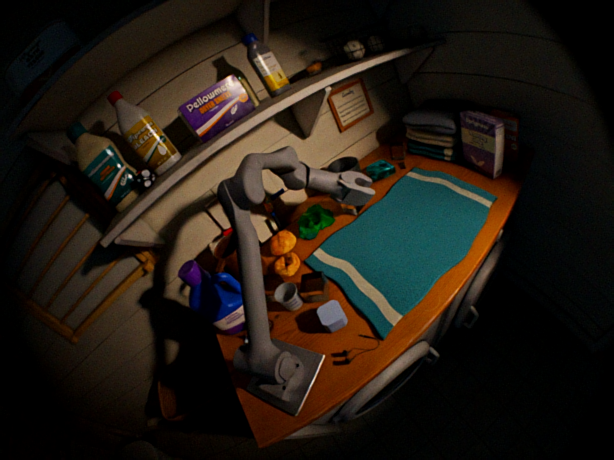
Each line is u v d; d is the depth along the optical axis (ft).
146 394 3.939
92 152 1.337
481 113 1.400
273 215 2.848
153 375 3.719
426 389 2.888
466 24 1.038
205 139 1.651
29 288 1.988
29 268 1.900
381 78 2.556
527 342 2.076
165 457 3.054
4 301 1.852
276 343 1.854
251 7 1.303
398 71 2.527
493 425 1.702
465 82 1.772
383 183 2.541
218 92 1.499
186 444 4.189
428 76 2.251
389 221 2.099
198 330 3.573
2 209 1.465
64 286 2.195
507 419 1.582
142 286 2.791
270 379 1.279
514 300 2.676
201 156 1.449
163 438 4.525
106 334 2.886
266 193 2.803
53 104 0.951
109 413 3.856
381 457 2.484
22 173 1.463
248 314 1.351
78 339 2.703
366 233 2.168
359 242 2.143
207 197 2.596
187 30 1.421
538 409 1.223
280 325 2.000
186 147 2.215
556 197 1.320
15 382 2.371
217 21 1.563
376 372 1.320
